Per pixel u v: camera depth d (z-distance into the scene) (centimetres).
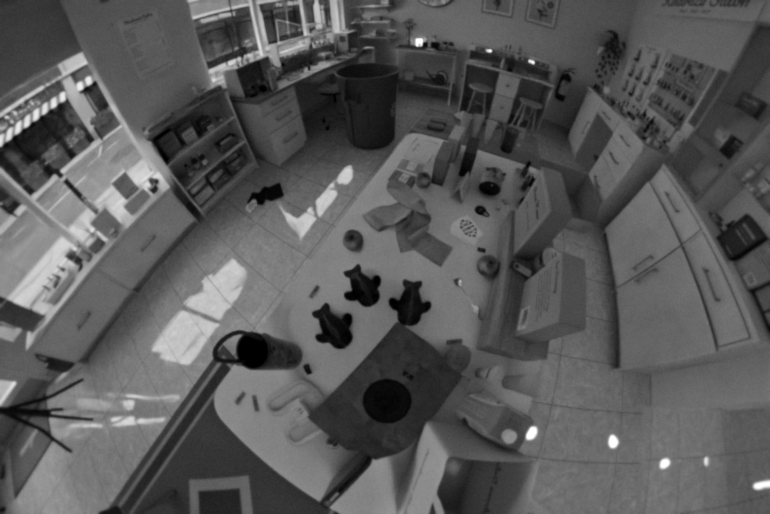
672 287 45.9
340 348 38.8
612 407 43.1
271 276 125.4
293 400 30.0
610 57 145.3
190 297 105.6
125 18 58.9
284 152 202.1
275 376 34.4
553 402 59.0
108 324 67.3
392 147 225.3
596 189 143.5
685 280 39.4
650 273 65.0
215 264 127.6
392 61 328.8
